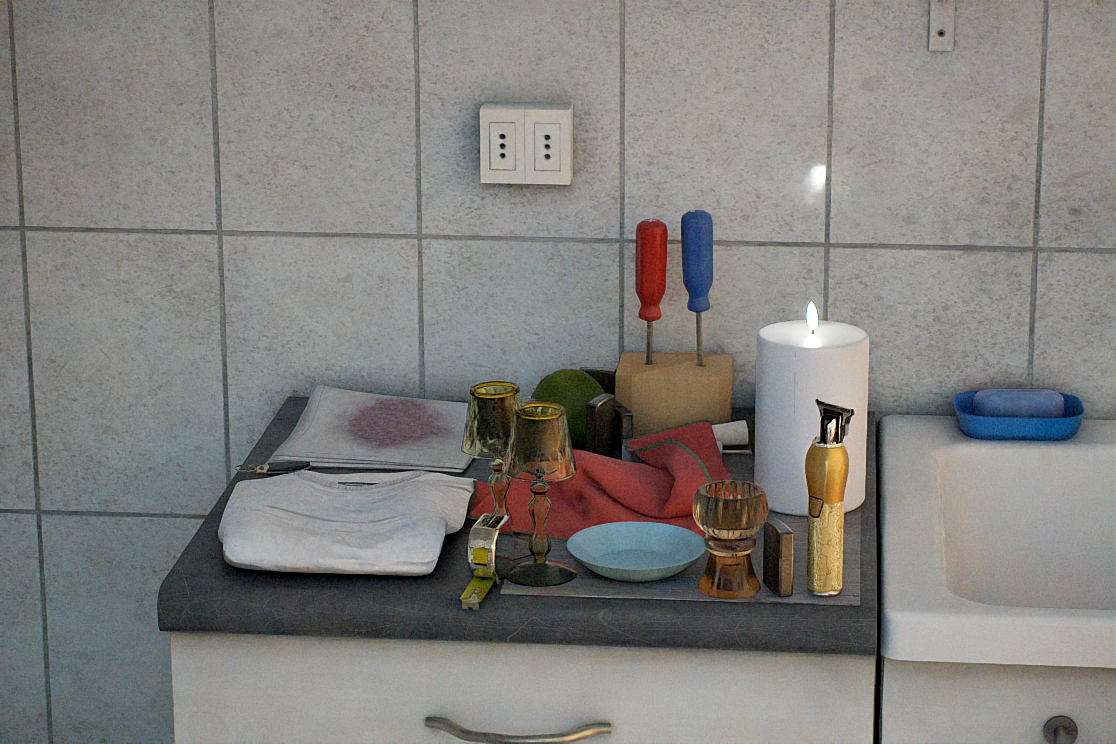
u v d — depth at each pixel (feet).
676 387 9.152
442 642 7.936
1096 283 9.282
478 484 8.545
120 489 9.821
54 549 9.905
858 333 8.425
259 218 9.506
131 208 9.541
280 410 9.502
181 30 9.359
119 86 9.431
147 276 9.601
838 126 9.226
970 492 9.150
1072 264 9.272
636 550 8.111
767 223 9.336
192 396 9.702
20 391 9.759
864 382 8.394
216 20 9.338
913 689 7.831
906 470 8.865
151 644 9.966
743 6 9.151
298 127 9.408
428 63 9.305
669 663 7.883
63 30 9.399
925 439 9.170
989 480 9.149
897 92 9.177
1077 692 7.786
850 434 8.381
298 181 9.458
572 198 9.380
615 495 8.465
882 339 9.404
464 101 9.327
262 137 9.429
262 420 9.699
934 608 7.718
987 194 9.238
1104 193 9.199
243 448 9.733
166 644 9.961
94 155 9.504
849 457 8.399
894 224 9.295
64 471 9.823
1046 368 9.375
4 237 9.615
